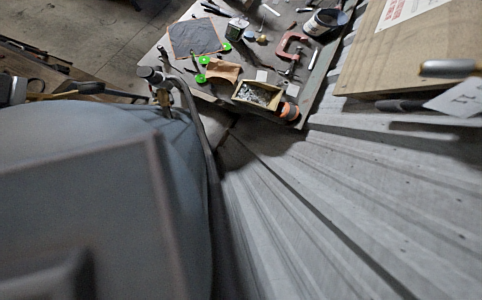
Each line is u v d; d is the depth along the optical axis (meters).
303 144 0.416
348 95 0.328
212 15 0.653
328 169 0.309
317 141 0.378
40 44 1.674
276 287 0.247
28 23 1.803
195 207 0.165
